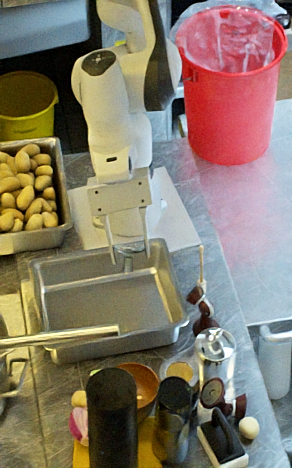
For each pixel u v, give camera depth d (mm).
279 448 2832
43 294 3161
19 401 2956
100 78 2581
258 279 3335
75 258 3158
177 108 5381
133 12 3048
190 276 3203
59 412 2912
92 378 2688
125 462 2700
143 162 3215
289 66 4734
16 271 3243
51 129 5057
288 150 3690
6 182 3287
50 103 5108
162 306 3130
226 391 2946
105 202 2682
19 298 3180
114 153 2623
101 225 3308
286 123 3775
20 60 5631
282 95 4616
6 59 5638
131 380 2689
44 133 5016
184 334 3069
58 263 3154
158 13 2723
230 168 3639
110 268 3188
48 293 3166
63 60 5626
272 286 3317
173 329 3010
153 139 4920
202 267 3125
